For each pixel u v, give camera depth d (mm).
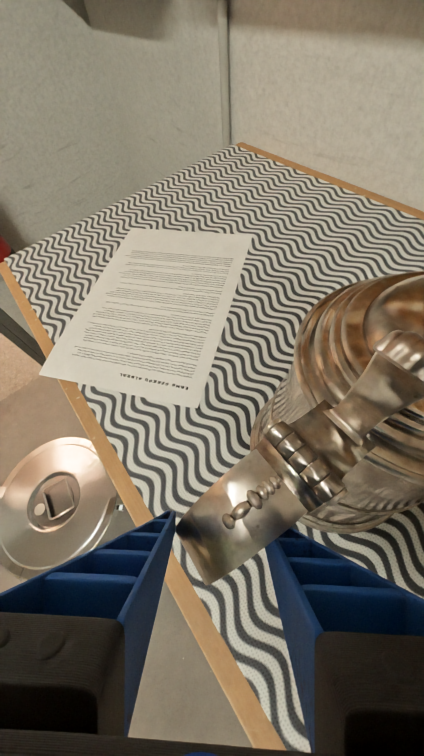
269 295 342
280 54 422
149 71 672
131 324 345
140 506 238
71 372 318
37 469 804
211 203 462
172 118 705
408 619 62
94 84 832
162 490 241
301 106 441
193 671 813
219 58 485
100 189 1029
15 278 424
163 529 96
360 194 426
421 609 59
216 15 465
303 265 361
